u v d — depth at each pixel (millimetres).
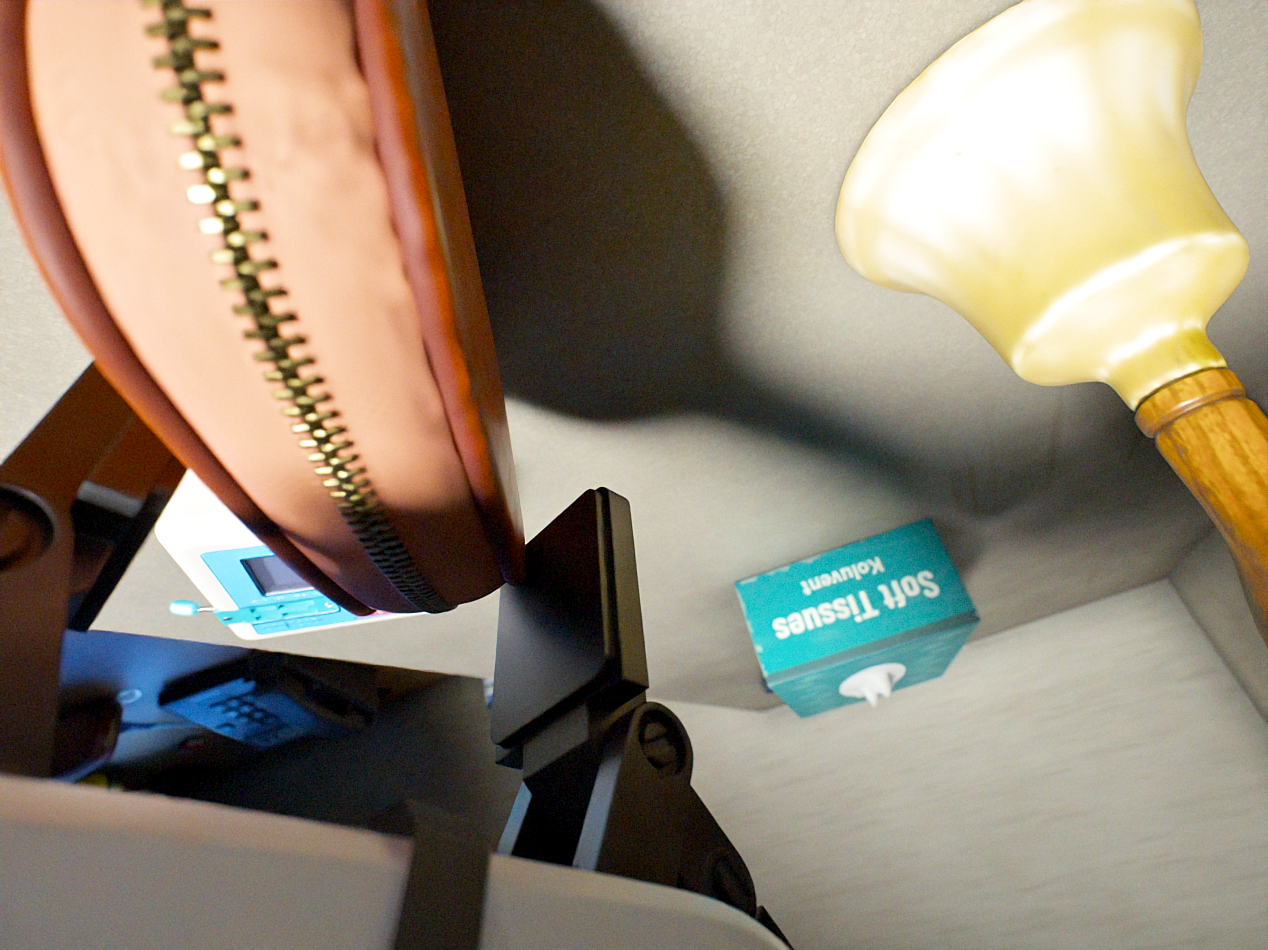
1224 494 121
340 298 57
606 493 125
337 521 77
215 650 862
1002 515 430
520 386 200
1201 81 164
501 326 176
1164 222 126
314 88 52
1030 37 133
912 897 819
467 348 66
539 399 207
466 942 50
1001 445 329
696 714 1008
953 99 139
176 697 912
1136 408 136
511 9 113
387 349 62
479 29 114
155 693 939
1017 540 492
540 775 103
